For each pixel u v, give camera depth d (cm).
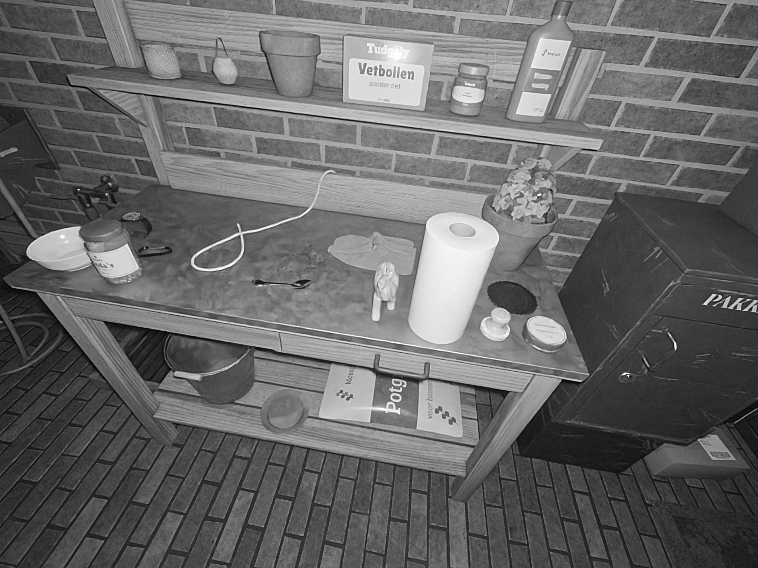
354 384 120.2
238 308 70.4
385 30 77.8
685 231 78.8
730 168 88.1
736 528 121.4
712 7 69.4
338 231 96.1
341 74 87.1
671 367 87.8
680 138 85.4
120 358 97.8
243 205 103.3
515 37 77.1
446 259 54.3
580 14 73.0
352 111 73.4
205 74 88.6
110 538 107.1
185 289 73.5
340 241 91.5
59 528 108.1
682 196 94.2
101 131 107.2
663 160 89.2
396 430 118.3
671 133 85.0
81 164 116.2
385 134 95.1
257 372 131.8
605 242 97.4
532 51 67.5
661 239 75.1
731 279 66.8
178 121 101.5
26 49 94.5
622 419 105.5
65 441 127.8
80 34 90.2
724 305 73.2
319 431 116.0
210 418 116.6
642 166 90.6
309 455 130.7
